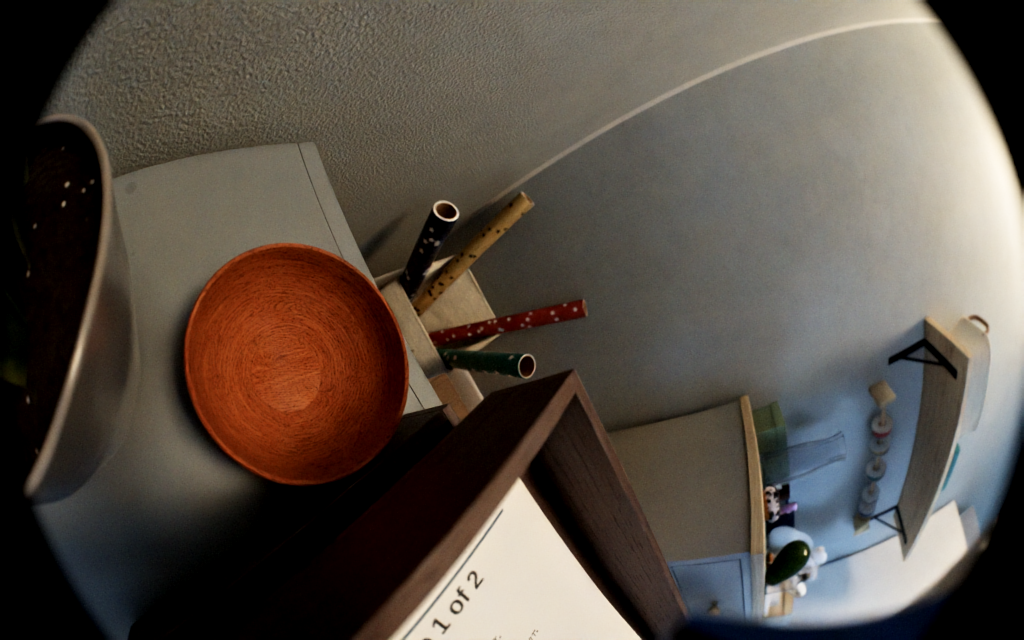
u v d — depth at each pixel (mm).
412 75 230
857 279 460
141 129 78
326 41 139
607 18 236
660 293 728
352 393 177
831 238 474
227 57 94
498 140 470
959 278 232
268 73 132
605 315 816
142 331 94
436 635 84
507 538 130
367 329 185
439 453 120
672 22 260
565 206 762
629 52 323
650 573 157
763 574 315
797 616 528
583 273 804
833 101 347
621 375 853
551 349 929
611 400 894
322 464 134
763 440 575
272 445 127
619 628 164
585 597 152
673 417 819
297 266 153
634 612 184
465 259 845
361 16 134
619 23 249
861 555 515
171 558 64
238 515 110
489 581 113
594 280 797
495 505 81
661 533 480
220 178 149
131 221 90
